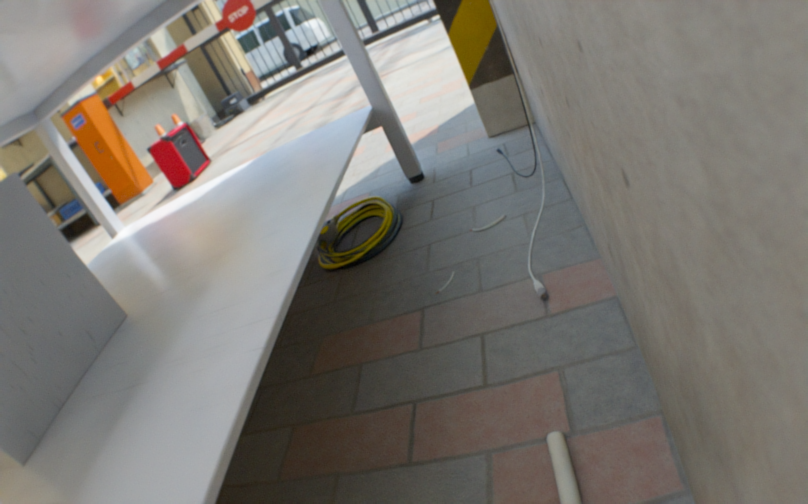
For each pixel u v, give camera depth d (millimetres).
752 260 146
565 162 774
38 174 4055
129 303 743
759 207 129
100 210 1347
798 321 120
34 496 390
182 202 1255
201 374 447
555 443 461
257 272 593
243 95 6051
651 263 331
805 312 114
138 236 1179
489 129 1270
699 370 262
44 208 4369
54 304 570
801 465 130
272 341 455
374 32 5358
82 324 607
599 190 488
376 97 1114
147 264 891
